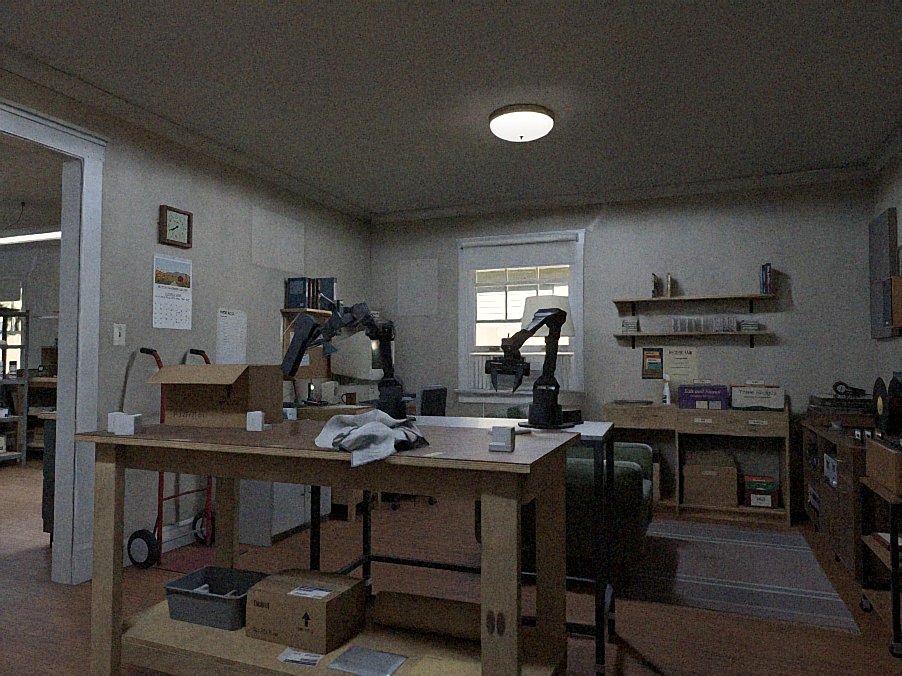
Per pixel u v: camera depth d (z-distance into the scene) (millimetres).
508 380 5205
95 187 3092
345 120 3466
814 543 3662
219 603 1928
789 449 4414
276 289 4449
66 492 2997
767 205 4520
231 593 2068
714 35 2554
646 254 4827
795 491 4391
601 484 2035
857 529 2725
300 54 2718
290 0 2310
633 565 3248
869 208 4282
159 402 3468
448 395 5408
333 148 3925
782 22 2455
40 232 5037
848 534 2830
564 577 1888
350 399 4592
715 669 2165
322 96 3151
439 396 4700
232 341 4017
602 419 4909
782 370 4447
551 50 2679
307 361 4772
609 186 4770
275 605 1841
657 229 4802
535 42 2612
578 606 2718
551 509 1898
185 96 3154
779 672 2145
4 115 2688
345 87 3047
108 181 3183
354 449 1567
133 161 3326
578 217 5035
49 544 3616
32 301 7475
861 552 2685
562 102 3219
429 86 3034
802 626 2517
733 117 3414
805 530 3943
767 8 2357
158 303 3463
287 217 4579
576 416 2411
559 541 1886
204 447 1699
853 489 2736
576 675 2122
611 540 2441
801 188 4442
